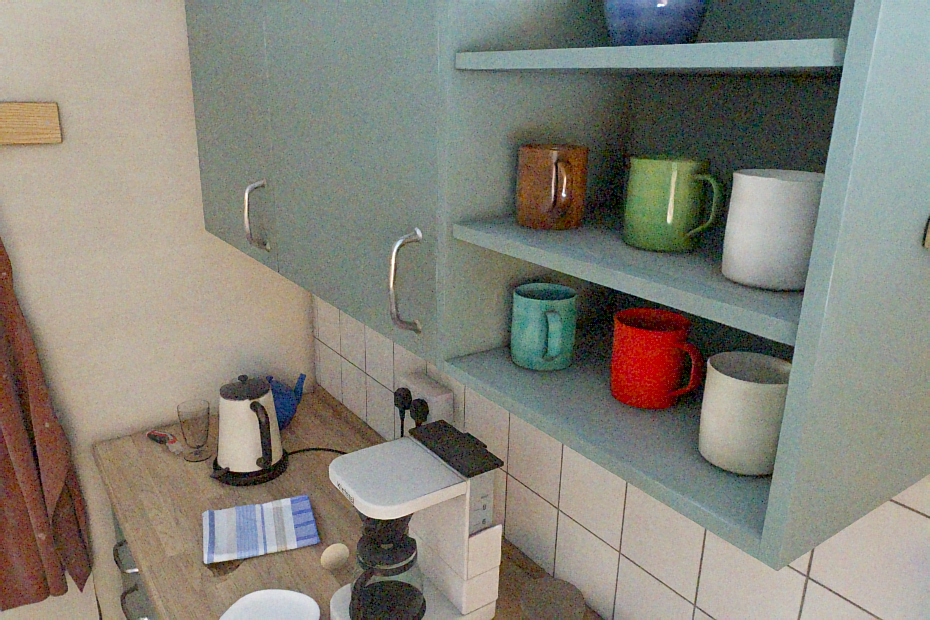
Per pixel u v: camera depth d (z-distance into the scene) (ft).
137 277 5.969
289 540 4.802
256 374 6.830
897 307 1.851
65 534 5.912
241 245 5.092
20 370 5.487
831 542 2.846
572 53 2.194
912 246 1.808
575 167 2.698
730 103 2.886
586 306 3.490
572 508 4.154
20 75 5.142
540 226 2.758
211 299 6.385
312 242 4.021
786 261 1.965
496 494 4.794
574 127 3.141
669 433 2.447
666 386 2.580
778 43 1.654
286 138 4.095
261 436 5.305
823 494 1.885
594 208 3.318
